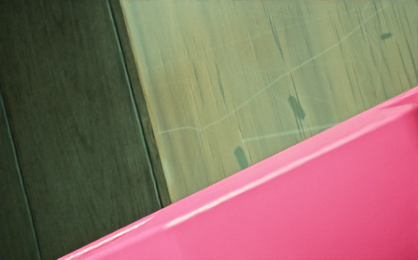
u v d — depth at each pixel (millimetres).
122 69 1165
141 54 257
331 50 234
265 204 73
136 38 258
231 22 246
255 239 73
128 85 1162
